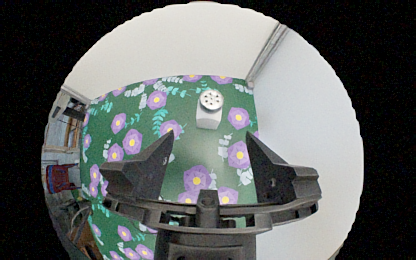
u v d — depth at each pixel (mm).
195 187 257
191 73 246
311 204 50
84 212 201
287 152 156
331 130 62
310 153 104
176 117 254
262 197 90
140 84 249
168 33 102
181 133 254
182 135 255
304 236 91
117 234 251
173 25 82
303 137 116
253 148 102
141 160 74
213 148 257
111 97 246
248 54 157
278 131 178
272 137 200
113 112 247
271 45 97
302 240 92
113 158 249
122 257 251
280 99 153
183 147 255
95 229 247
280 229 152
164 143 103
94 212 247
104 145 248
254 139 100
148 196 86
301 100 103
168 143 111
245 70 217
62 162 950
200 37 123
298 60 70
